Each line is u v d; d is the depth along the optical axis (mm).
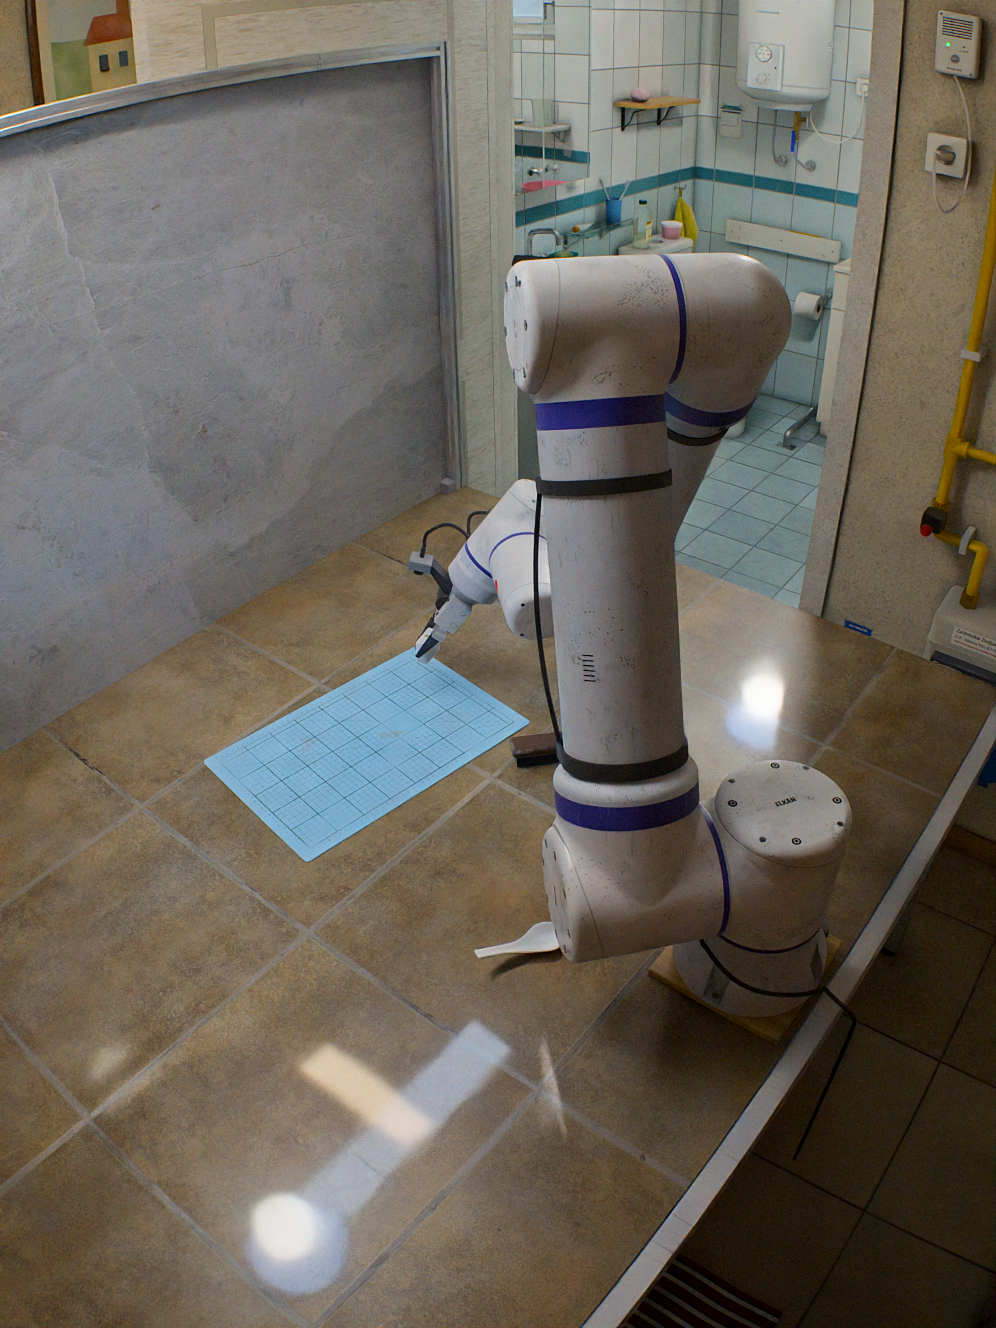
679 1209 1035
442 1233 1014
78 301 1430
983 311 1712
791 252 4293
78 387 1495
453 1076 1174
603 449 951
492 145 2269
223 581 1916
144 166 1413
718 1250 1677
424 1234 1013
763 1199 1756
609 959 1311
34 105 1905
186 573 1833
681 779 1056
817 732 1664
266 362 1787
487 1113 1134
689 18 3841
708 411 1054
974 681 1768
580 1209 1036
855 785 1562
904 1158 1801
